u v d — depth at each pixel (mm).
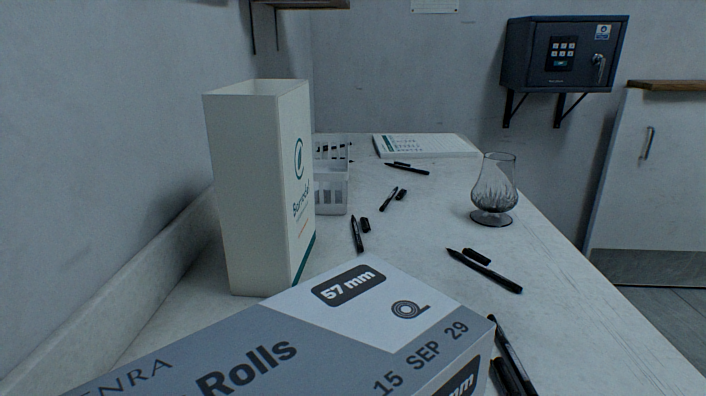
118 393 182
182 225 497
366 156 1007
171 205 501
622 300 455
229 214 422
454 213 680
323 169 902
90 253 354
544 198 2007
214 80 638
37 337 297
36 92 294
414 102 1841
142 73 433
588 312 435
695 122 1682
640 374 355
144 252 421
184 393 182
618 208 1853
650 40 1710
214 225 603
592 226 1903
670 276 1972
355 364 198
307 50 1631
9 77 272
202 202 558
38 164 297
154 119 459
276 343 211
